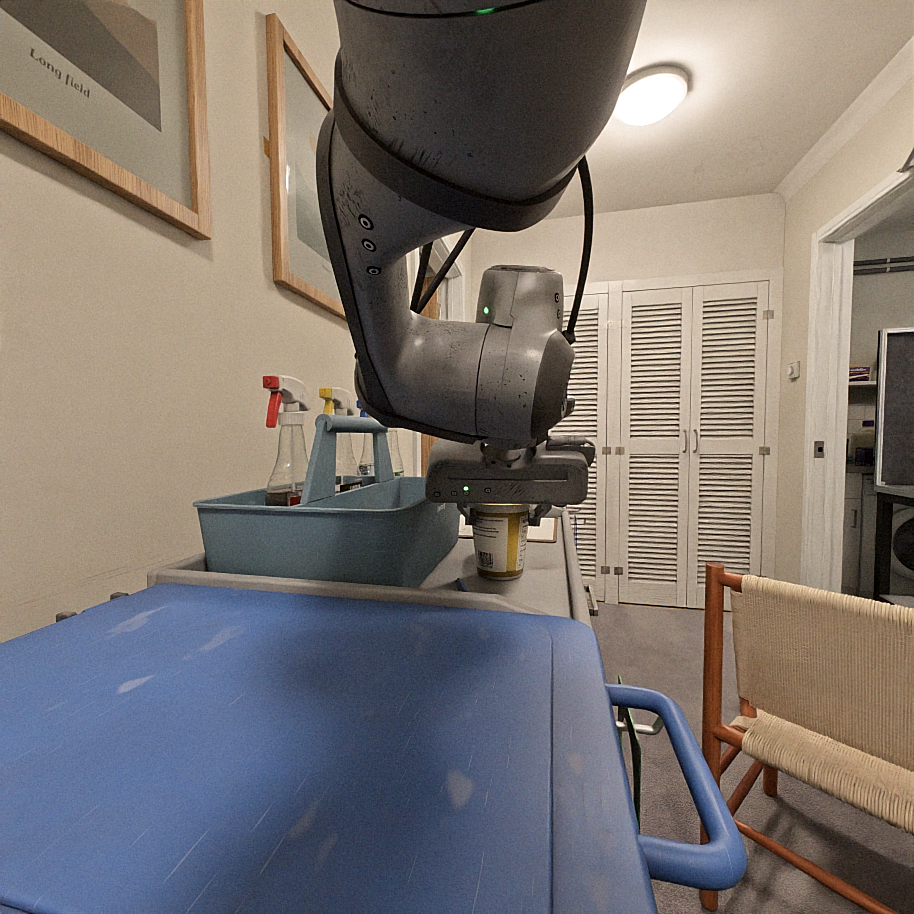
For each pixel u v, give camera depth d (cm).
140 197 56.4
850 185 197.0
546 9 12.2
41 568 47.6
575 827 17.8
